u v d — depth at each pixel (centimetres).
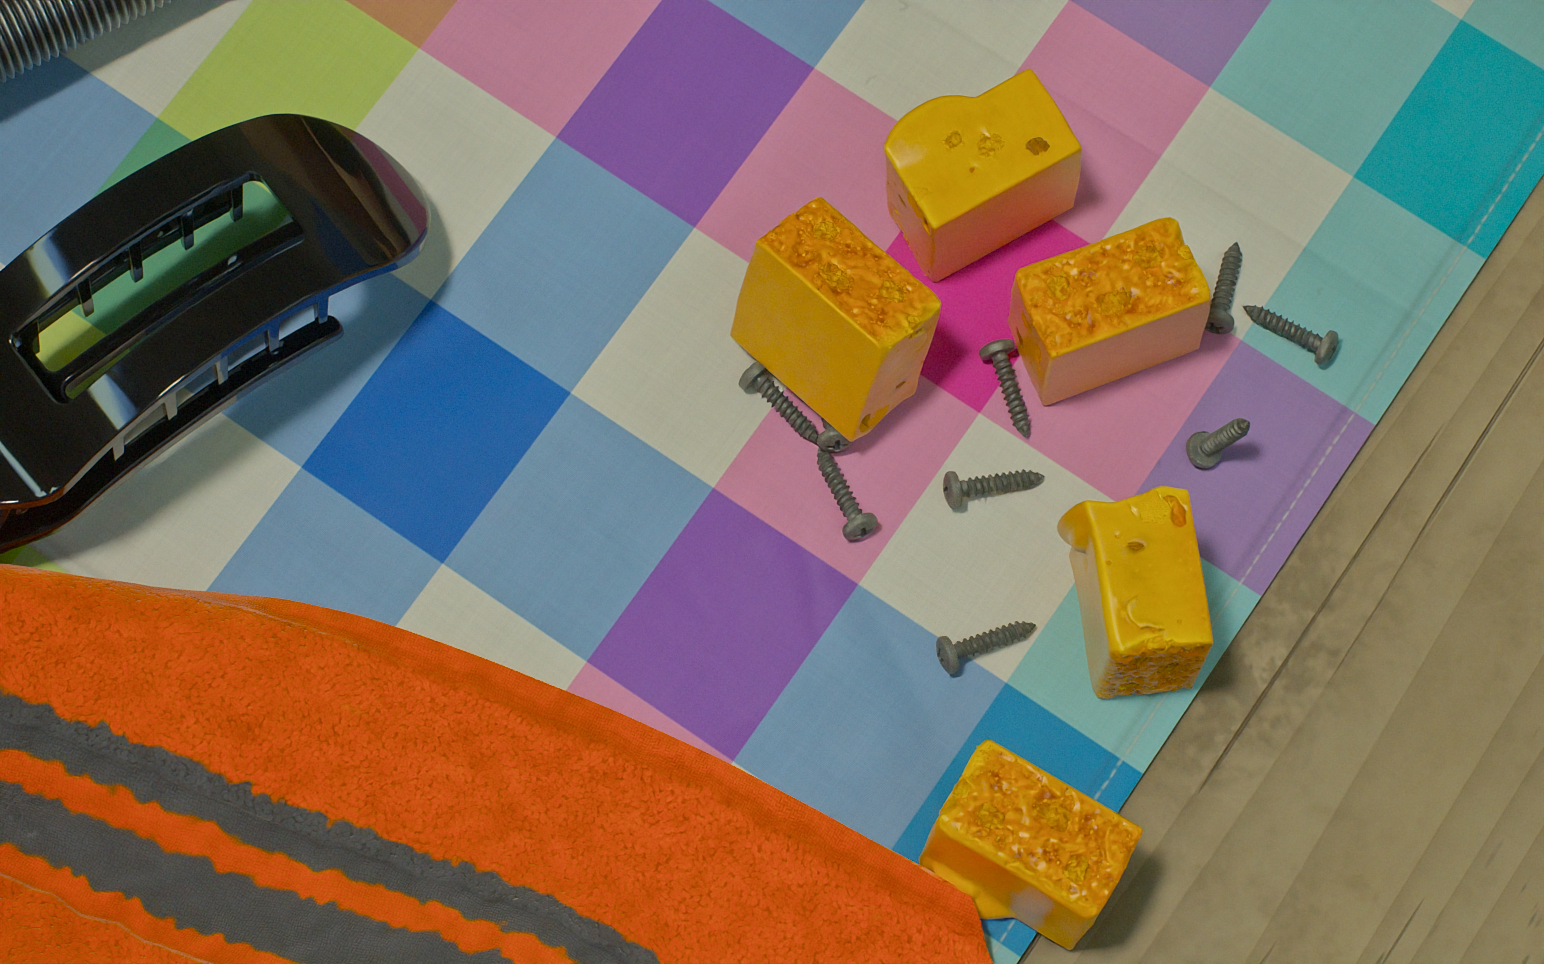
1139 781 67.4
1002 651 68.0
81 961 63.9
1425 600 68.6
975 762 63.9
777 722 67.4
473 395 69.5
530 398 69.5
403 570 68.3
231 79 71.6
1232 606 68.3
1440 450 69.6
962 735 67.4
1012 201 68.5
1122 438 69.4
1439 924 66.6
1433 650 68.3
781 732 67.4
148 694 65.5
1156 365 69.9
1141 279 67.1
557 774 66.7
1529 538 69.1
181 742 65.3
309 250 66.2
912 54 72.0
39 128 71.1
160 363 64.7
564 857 65.8
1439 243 70.8
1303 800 67.3
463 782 66.4
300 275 65.8
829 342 66.9
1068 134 68.0
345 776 66.1
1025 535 68.7
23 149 71.0
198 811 65.2
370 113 71.4
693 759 66.9
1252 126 71.6
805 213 67.4
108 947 64.4
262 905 65.2
